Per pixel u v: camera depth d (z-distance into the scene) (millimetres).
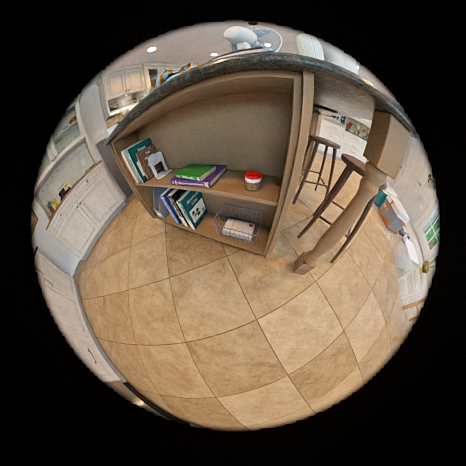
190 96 211
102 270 705
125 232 1019
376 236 712
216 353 407
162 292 642
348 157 367
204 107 330
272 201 384
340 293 523
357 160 372
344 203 1052
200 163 583
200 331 495
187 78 107
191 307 589
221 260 782
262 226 789
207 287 670
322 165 904
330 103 193
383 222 794
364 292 456
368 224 824
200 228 818
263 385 236
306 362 293
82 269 660
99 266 730
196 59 664
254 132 373
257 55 51
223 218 860
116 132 251
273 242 504
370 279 494
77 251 595
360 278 535
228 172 539
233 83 154
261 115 309
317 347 342
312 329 431
